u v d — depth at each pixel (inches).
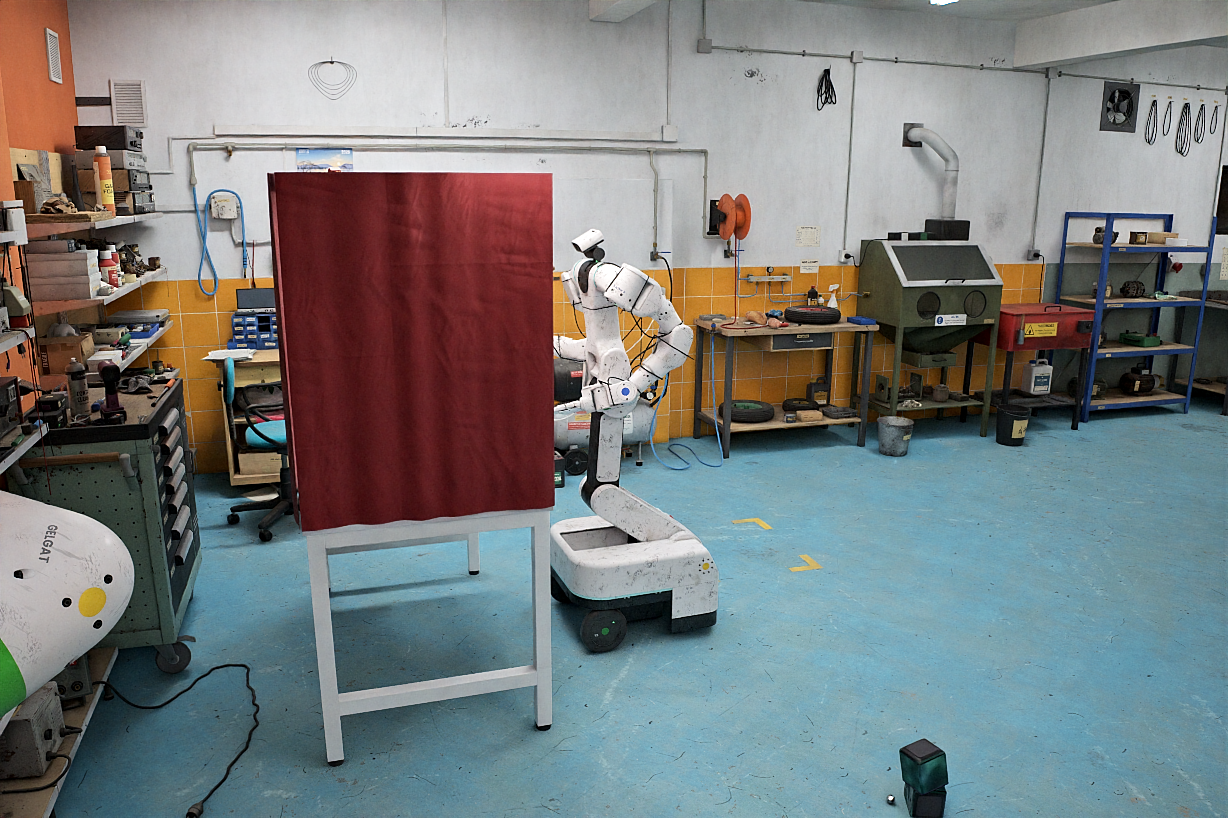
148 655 132.91
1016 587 158.84
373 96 210.13
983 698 123.59
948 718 118.90
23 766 91.91
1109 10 223.65
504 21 214.71
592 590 133.04
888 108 250.02
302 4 200.83
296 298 92.94
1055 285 281.79
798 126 243.38
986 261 249.70
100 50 190.95
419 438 100.40
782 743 113.69
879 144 251.83
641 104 229.36
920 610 150.21
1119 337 287.66
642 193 231.01
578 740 114.20
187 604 136.07
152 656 132.66
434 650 136.31
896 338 241.52
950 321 244.36
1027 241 274.60
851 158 250.30
